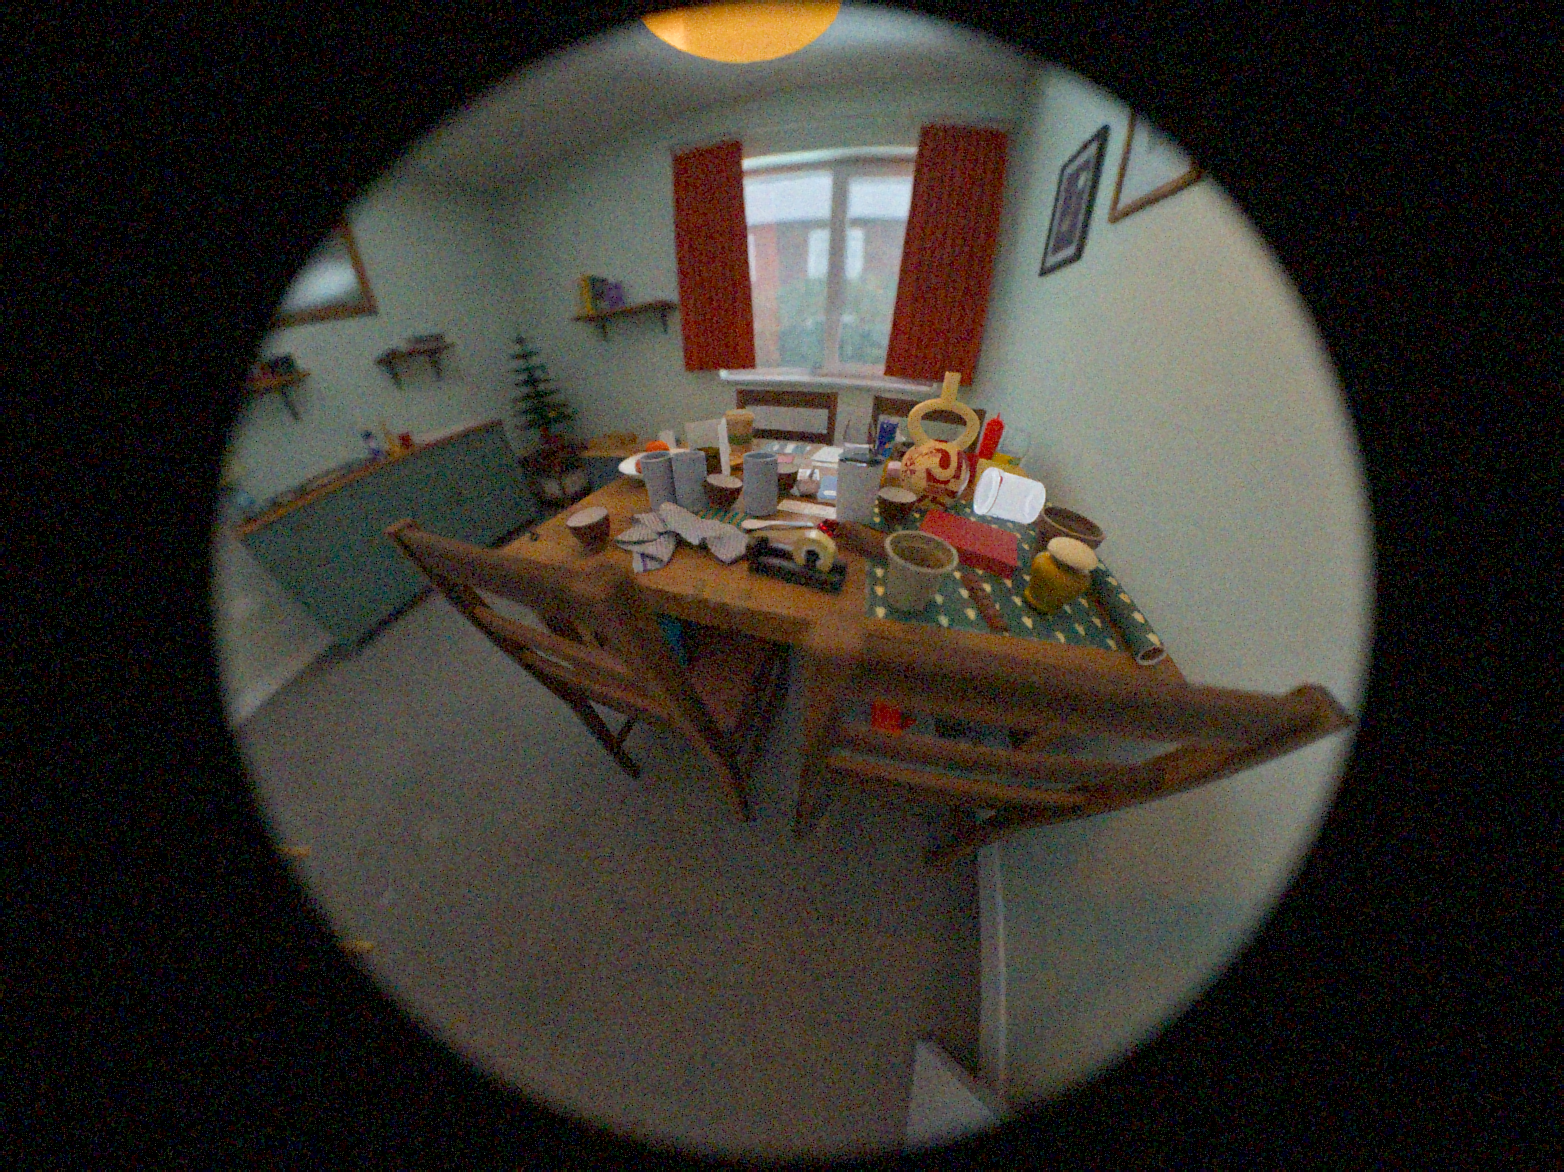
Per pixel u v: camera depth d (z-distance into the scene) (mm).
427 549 261
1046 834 507
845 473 514
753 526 581
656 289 1630
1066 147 524
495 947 474
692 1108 306
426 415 1459
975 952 527
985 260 1148
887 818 797
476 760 837
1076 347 637
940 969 509
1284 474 205
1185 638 332
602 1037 385
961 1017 427
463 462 1503
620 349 1924
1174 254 310
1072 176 525
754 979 509
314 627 1040
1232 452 272
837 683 178
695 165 1110
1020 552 542
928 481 595
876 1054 390
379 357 1063
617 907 600
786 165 1165
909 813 805
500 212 1369
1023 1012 347
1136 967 227
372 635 1209
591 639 715
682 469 576
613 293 1595
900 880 672
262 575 769
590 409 2284
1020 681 149
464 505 1566
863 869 698
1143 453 440
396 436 1180
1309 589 177
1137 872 295
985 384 1340
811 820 798
